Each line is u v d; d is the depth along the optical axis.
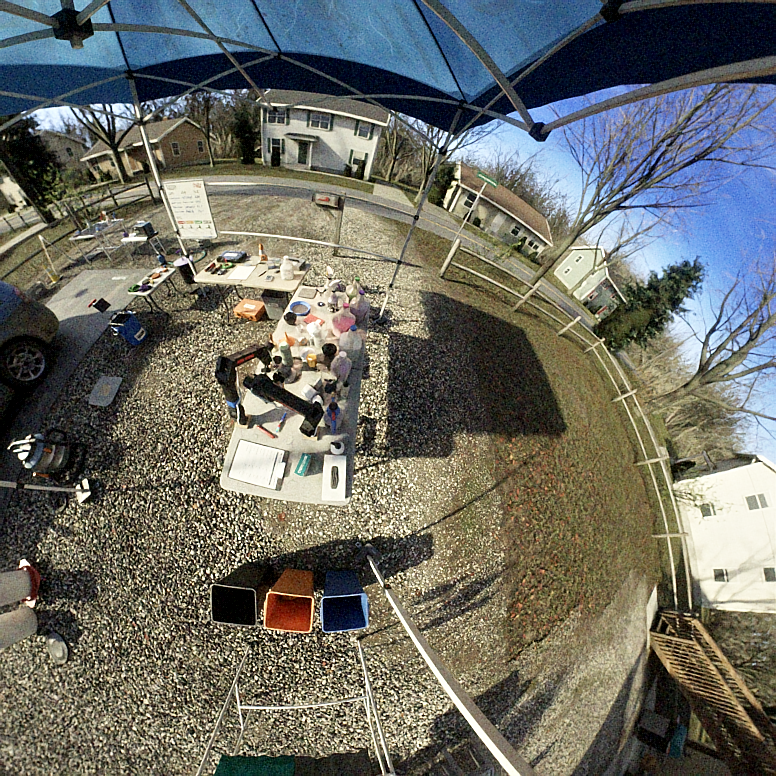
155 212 2.946
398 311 3.039
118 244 1.917
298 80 0.479
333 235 4.025
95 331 1.162
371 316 2.772
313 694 0.505
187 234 1.310
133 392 1.194
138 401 1.184
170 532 0.852
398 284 3.495
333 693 0.543
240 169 8.228
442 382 2.527
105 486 0.719
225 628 0.638
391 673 0.733
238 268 1.518
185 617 0.558
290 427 1.007
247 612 0.634
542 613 1.183
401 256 1.882
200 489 1.133
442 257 5.263
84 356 1.000
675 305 5.158
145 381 1.291
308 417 0.628
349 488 0.943
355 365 1.353
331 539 1.298
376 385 2.198
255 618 0.606
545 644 0.944
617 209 2.697
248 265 1.566
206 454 1.285
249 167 9.396
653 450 5.360
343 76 0.499
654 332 6.409
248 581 0.742
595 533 1.978
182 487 1.071
